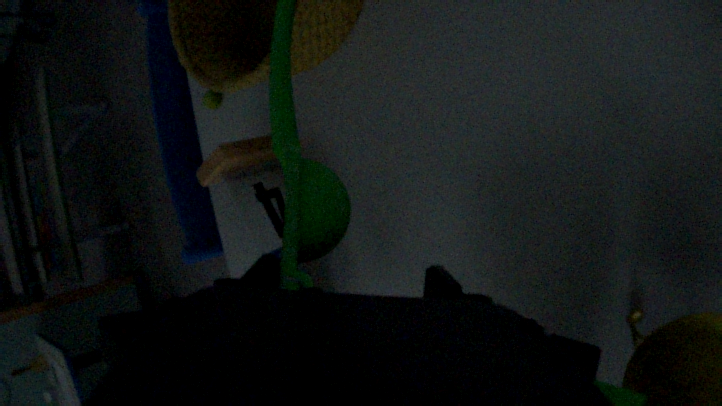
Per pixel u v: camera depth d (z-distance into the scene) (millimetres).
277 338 76
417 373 65
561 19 276
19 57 3794
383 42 366
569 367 76
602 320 294
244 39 455
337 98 407
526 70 299
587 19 265
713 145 230
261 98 469
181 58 395
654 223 262
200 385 57
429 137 357
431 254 375
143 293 2184
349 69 393
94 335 1919
